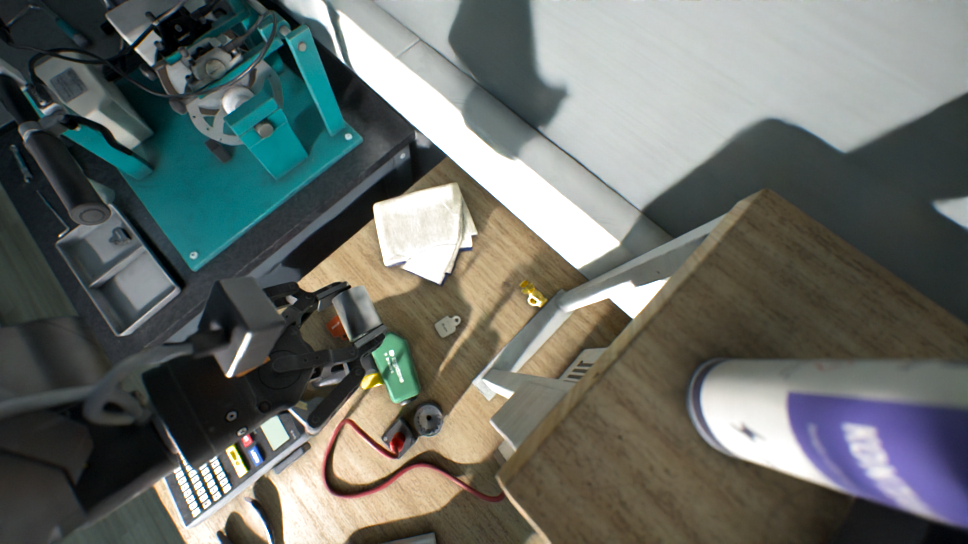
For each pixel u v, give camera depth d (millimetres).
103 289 551
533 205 436
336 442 475
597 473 164
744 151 255
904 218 212
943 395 89
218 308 175
